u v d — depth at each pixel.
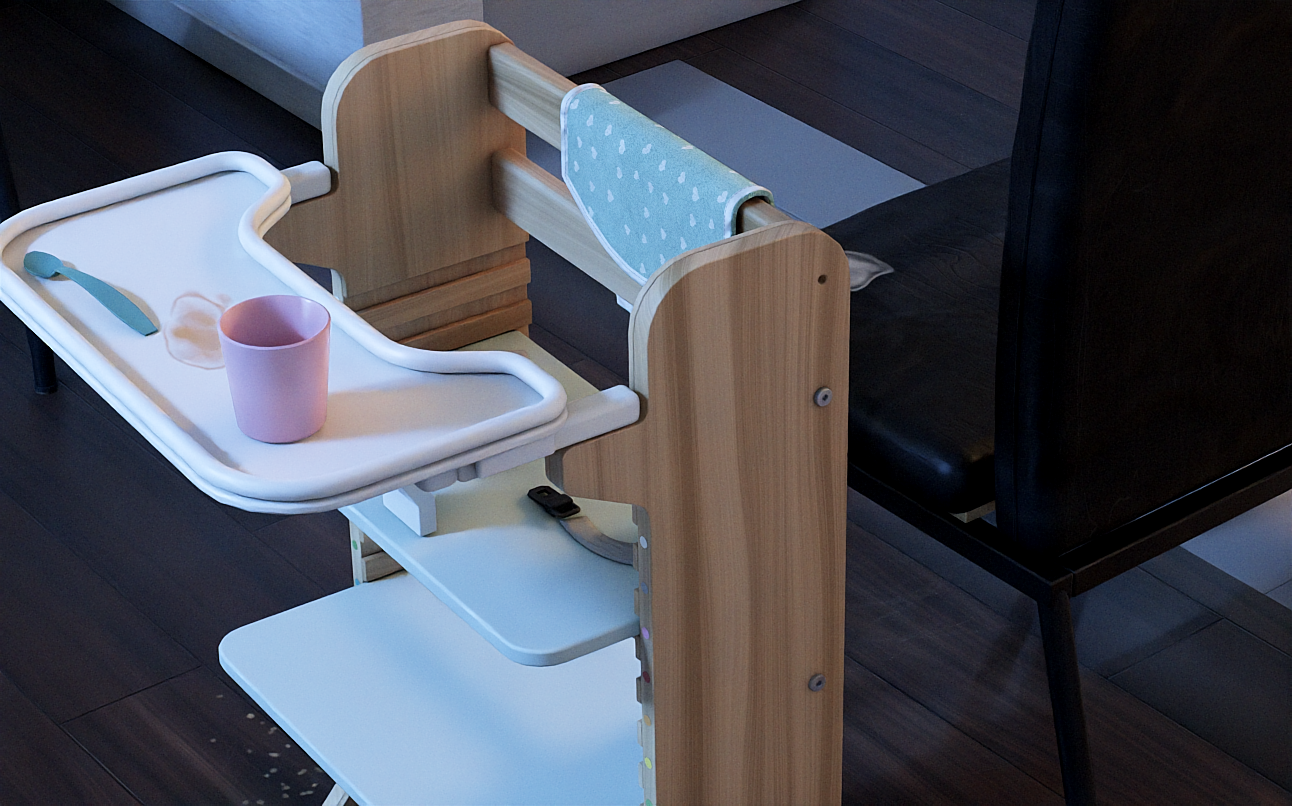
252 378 1.984
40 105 4.175
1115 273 2.397
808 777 2.330
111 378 2.058
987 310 2.711
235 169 2.342
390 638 2.484
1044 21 2.278
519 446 2.026
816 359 2.167
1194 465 2.546
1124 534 2.537
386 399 2.062
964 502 2.521
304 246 2.384
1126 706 3.028
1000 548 2.520
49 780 2.913
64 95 4.202
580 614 2.194
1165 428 2.508
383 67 2.362
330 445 2.012
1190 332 2.486
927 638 3.127
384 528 2.286
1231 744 2.975
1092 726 3.001
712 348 2.107
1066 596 2.494
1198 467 2.550
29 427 3.462
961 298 2.735
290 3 4.089
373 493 1.970
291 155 4.045
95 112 4.156
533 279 3.761
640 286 2.320
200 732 2.982
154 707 3.016
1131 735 2.988
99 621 3.140
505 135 2.454
